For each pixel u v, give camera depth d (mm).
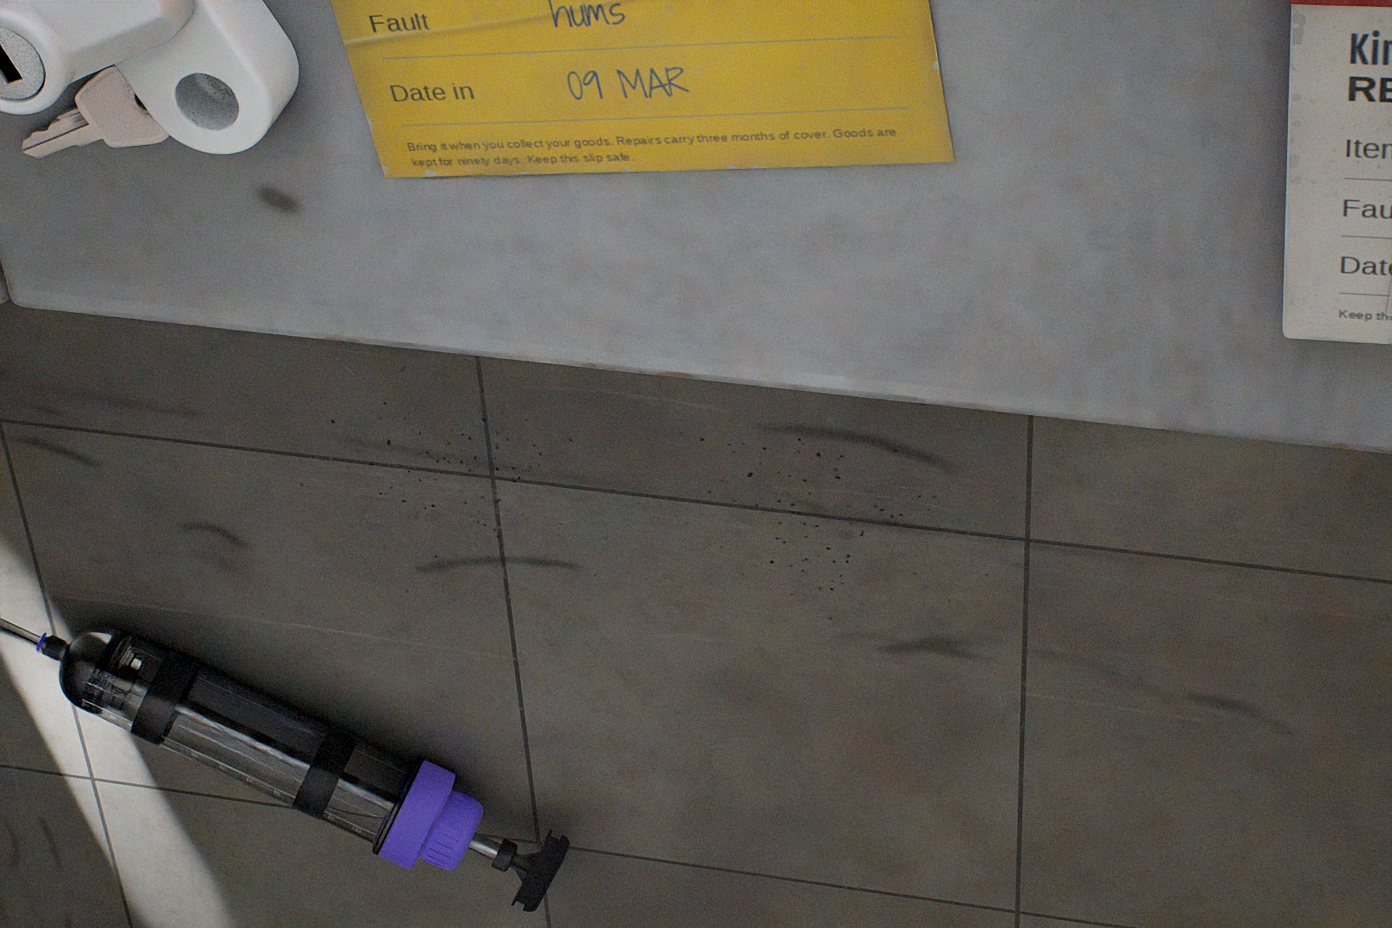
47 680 2051
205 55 512
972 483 1735
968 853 1940
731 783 1951
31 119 549
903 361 536
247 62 511
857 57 496
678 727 1929
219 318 570
